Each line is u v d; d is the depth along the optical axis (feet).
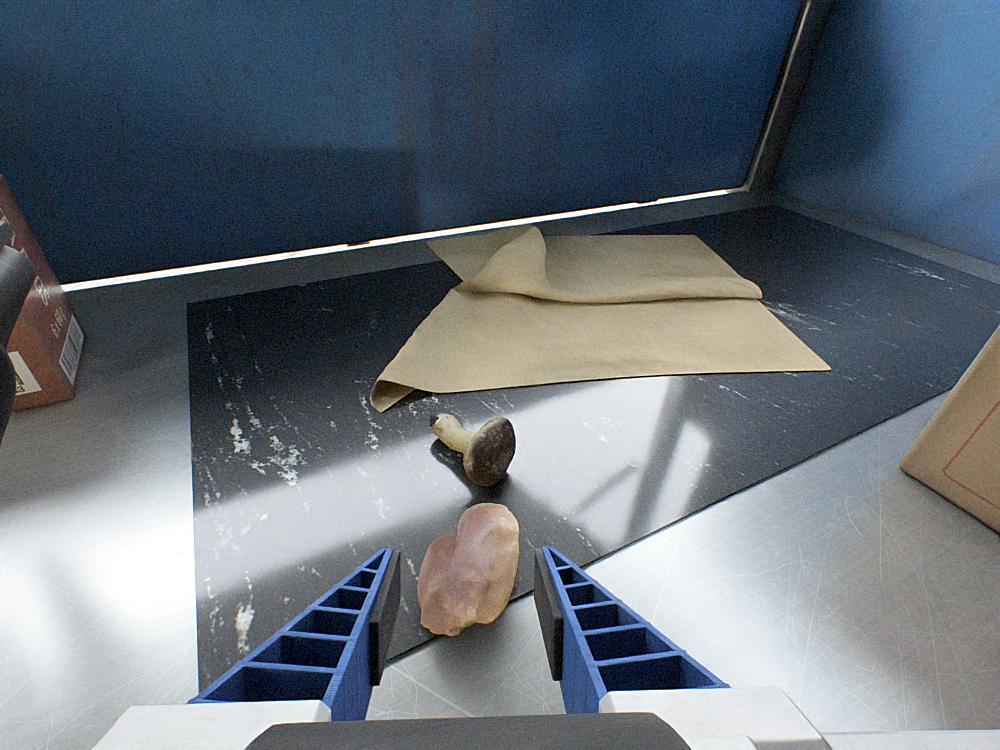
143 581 0.745
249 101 1.405
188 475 0.912
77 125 1.268
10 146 1.233
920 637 0.721
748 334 1.374
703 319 1.433
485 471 0.857
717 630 0.718
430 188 1.784
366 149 1.615
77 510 0.842
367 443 0.985
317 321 1.350
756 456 0.997
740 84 2.175
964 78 1.837
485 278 1.450
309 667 0.270
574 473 0.942
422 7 1.476
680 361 1.254
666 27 1.870
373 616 0.340
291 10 1.341
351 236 1.745
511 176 1.905
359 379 1.151
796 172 2.460
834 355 1.311
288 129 1.485
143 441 0.976
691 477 0.945
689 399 1.137
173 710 0.222
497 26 1.598
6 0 1.106
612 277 1.636
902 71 1.994
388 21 1.455
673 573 0.789
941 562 0.824
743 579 0.785
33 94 1.203
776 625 0.727
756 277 1.688
